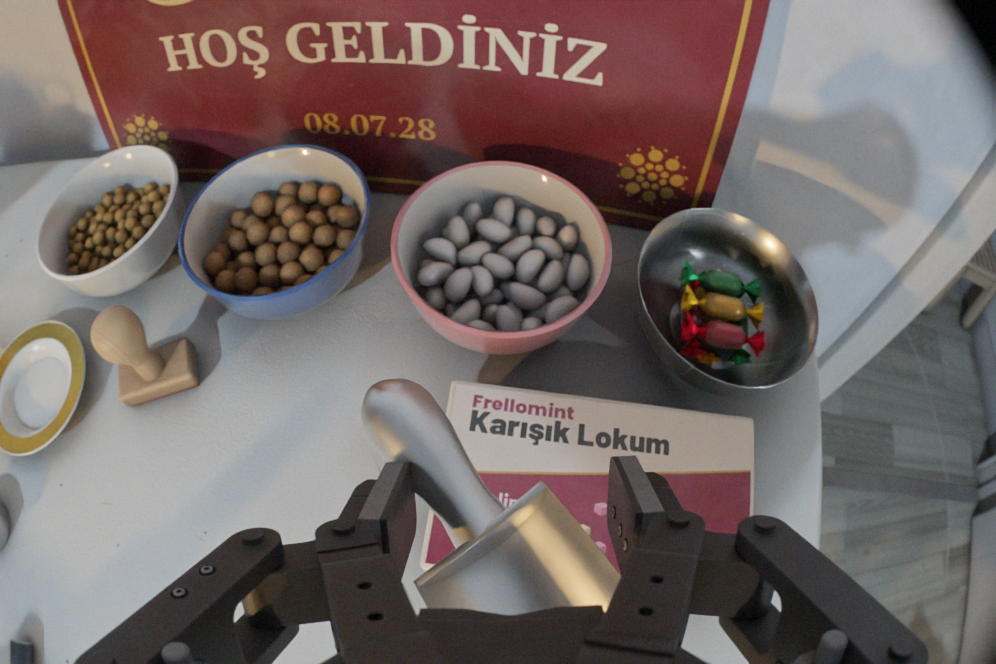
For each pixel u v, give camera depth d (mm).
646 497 127
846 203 324
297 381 310
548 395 260
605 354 303
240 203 329
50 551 279
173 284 344
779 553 93
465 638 86
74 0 257
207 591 99
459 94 288
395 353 313
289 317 300
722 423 247
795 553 92
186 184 380
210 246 318
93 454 302
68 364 315
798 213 352
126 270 301
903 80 216
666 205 313
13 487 296
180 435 303
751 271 297
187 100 319
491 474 247
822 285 411
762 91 274
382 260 337
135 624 87
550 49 254
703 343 290
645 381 295
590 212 280
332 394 306
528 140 303
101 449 303
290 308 287
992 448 897
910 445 957
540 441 251
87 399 317
